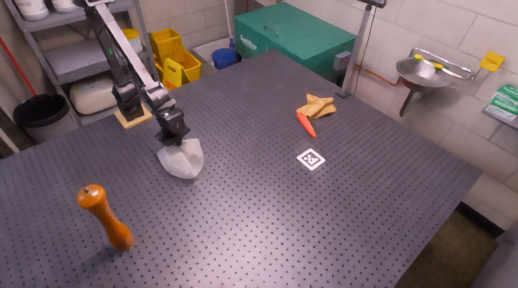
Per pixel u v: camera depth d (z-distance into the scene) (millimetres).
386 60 1982
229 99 1469
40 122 1854
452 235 1925
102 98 2404
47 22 1827
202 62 2915
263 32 1977
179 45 2651
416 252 940
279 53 1807
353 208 1047
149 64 2877
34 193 1053
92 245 924
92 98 2353
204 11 2917
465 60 1605
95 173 1122
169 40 2557
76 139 1245
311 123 1361
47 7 1986
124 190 1072
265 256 916
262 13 2198
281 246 940
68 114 2013
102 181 1097
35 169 1127
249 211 1026
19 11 1928
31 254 899
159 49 2550
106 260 893
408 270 1757
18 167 1132
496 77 1525
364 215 1028
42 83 2372
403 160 1216
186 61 2879
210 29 3086
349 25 2091
